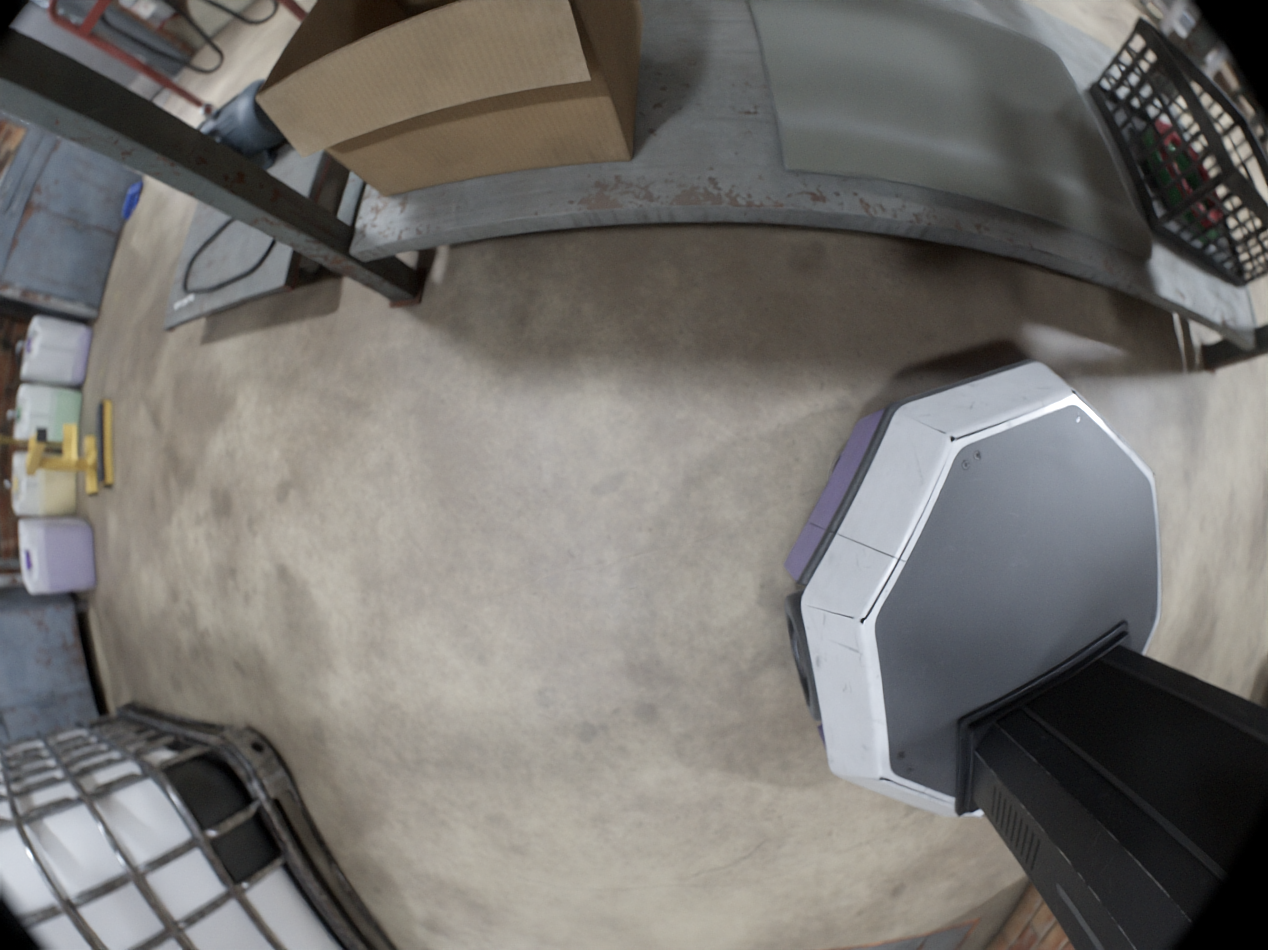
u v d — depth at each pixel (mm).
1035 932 300
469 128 406
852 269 589
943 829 505
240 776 679
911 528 342
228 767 725
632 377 651
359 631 737
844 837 548
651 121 463
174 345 933
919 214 396
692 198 450
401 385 731
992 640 315
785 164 427
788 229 610
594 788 639
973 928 440
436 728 699
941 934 462
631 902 614
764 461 610
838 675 379
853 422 585
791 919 549
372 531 734
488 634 683
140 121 192
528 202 490
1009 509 319
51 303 890
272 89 278
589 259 671
